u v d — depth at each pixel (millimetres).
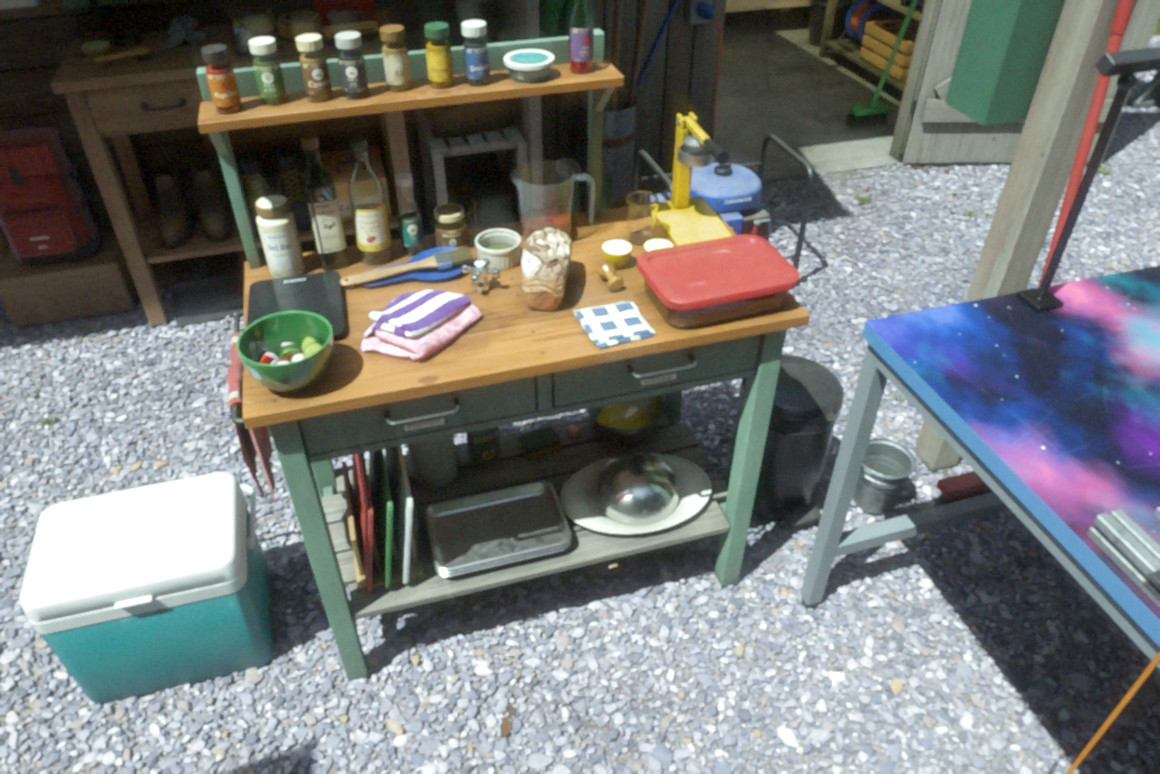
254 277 1652
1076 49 1644
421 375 1412
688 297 1464
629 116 3160
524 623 1992
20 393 2639
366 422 1443
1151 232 3435
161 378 2694
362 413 1428
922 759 1717
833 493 1774
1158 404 1346
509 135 2897
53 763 1717
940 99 3705
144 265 2773
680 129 1737
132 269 2769
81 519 1746
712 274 1532
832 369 2743
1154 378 1399
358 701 1833
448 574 1775
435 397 1453
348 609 1708
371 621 1991
